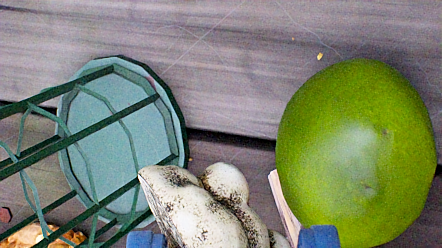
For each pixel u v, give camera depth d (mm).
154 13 431
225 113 426
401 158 327
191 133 445
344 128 326
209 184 243
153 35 434
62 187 480
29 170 488
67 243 426
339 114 329
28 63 472
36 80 472
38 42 466
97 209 363
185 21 425
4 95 484
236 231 226
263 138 422
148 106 436
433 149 341
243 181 247
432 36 374
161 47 434
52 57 464
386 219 333
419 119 335
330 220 336
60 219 485
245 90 418
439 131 381
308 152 332
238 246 224
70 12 453
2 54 478
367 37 387
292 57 404
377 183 325
